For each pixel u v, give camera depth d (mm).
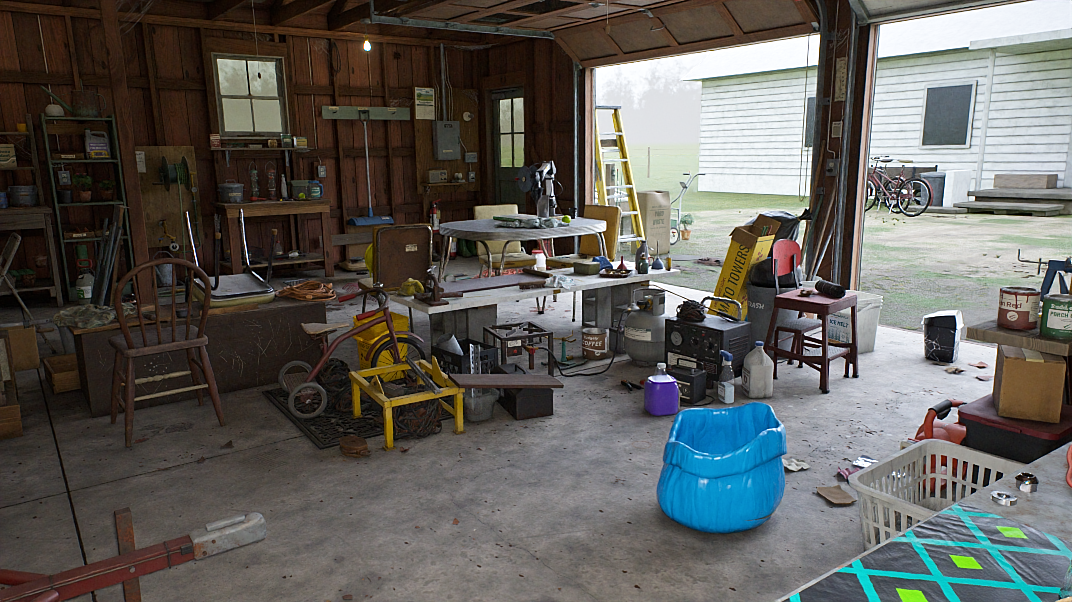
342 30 8361
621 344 4869
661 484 2692
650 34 6578
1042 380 2576
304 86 8188
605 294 5512
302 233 8370
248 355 4278
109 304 5334
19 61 6807
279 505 2887
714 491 2554
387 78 8670
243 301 4359
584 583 2339
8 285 4924
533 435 3533
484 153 9468
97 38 7093
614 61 7238
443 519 2752
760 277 4620
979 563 796
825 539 2584
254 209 7479
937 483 2750
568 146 8217
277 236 8309
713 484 2556
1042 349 2359
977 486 2659
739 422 2846
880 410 3807
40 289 6557
